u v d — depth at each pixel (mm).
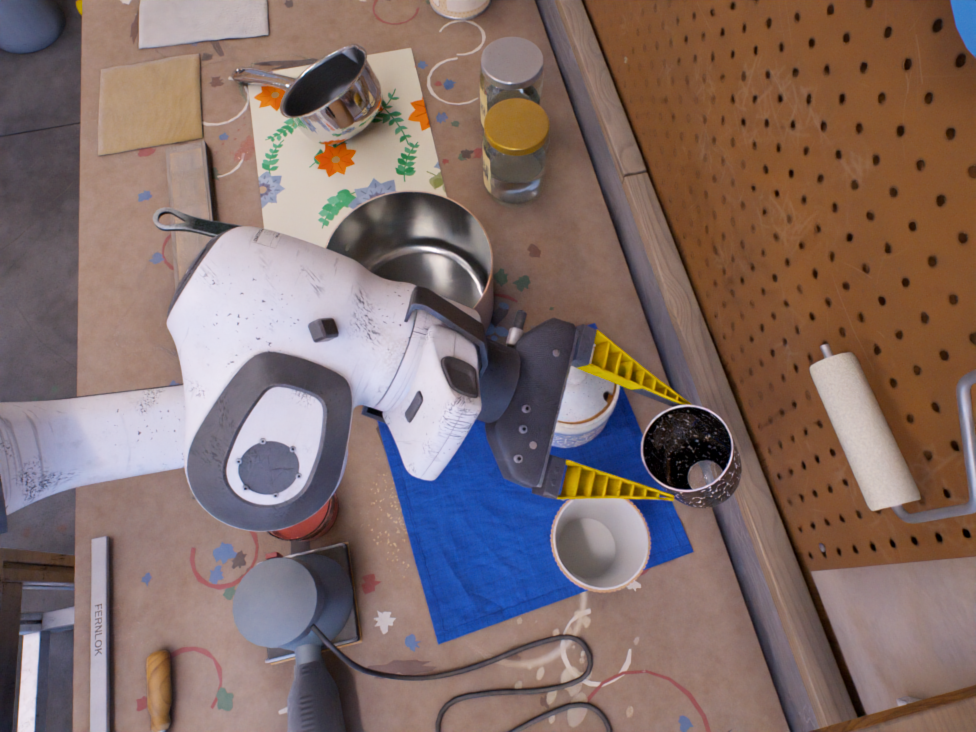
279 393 345
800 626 623
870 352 432
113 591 720
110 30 1036
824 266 462
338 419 363
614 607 716
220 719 674
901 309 395
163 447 443
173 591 721
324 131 873
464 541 740
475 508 754
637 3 686
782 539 654
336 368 368
